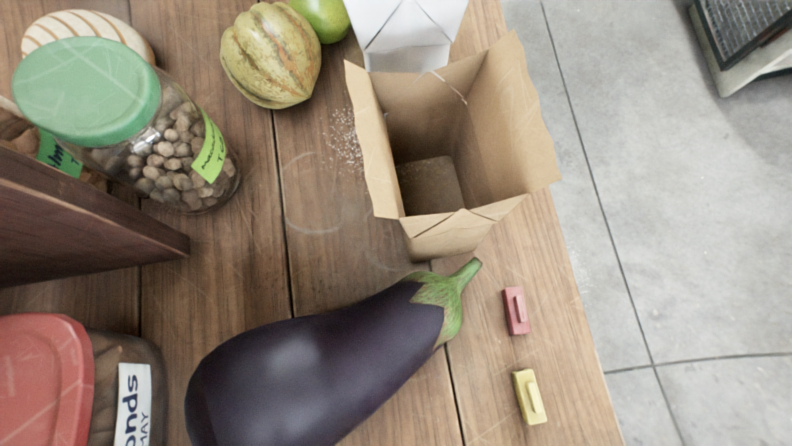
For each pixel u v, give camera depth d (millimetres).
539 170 286
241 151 480
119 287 441
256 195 467
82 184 310
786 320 1268
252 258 448
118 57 326
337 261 447
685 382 1221
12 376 304
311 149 481
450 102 379
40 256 375
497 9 529
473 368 419
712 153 1401
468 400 411
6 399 300
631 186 1373
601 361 1233
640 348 1243
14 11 521
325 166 476
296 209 462
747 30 1355
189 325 431
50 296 439
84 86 320
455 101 379
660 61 1491
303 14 470
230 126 488
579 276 1297
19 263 383
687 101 1450
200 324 431
